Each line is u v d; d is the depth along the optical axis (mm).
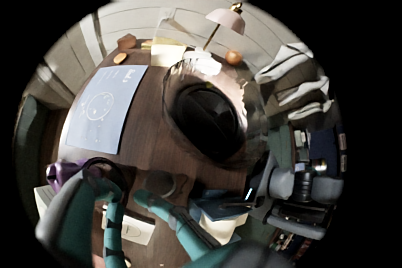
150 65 226
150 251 177
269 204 291
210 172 237
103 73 183
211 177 237
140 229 171
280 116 613
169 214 68
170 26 169
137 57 217
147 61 225
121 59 193
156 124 216
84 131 167
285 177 217
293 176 189
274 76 235
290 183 194
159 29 184
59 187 60
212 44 258
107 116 186
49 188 66
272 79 260
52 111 624
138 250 169
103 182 55
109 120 187
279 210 265
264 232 608
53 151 667
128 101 201
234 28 64
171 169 216
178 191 215
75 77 514
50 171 55
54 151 677
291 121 570
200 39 241
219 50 286
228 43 220
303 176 134
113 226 61
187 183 221
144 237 170
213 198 220
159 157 212
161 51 171
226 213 137
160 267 170
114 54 195
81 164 134
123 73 201
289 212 202
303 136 449
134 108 207
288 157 633
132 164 197
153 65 225
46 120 548
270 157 300
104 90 185
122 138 196
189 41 265
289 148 626
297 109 357
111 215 68
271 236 478
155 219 195
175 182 180
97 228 149
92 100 175
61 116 736
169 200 208
